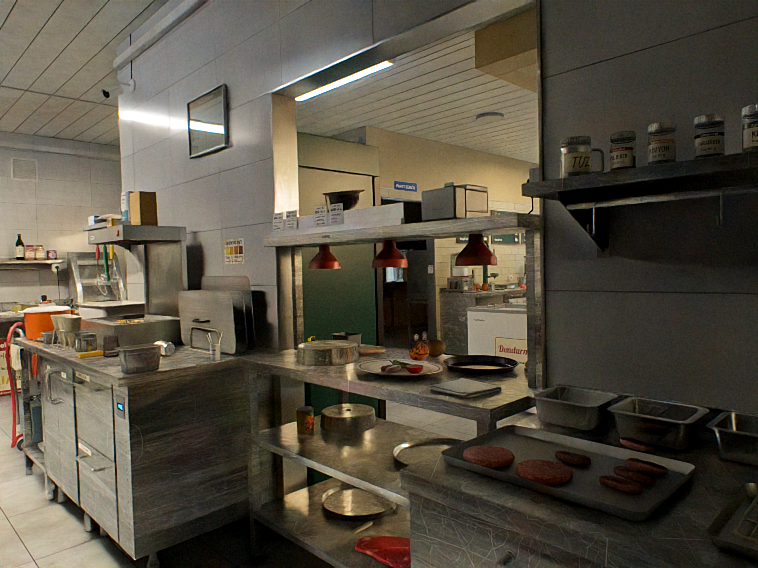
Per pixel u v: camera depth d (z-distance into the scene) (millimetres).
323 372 1960
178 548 2493
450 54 4175
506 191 8286
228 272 2850
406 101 5347
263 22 2517
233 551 2454
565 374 1513
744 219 1195
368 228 1933
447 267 7290
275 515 2298
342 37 2126
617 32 1373
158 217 3469
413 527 1080
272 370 2148
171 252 3113
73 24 3509
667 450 1133
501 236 8158
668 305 1314
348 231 2012
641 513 819
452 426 4252
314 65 2259
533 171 1644
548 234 1532
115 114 5536
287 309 2549
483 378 1789
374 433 2326
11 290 6136
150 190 3543
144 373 2141
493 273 7509
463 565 993
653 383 1346
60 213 6475
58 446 2832
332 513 2251
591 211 1365
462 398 1532
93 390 2294
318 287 2778
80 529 2702
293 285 2501
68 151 6493
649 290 1344
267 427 2539
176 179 3255
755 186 1006
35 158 6291
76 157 6592
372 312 3047
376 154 3060
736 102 1197
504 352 4595
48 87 4683
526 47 3487
